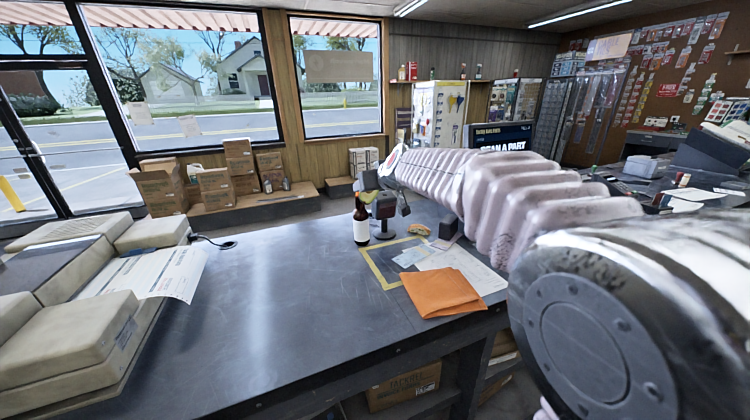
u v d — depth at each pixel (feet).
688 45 11.614
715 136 5.008
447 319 2.040
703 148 5.345
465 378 2.888
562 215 0.447
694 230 0.310
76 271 1.939
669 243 0.285
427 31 13.229
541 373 0.433
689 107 11.950
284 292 2.385
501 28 14.722
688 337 0.238
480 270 2.589
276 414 1.707
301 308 2.195
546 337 0.407
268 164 12.069
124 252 2.441
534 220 0.472
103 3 8.828
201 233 10.356
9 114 9.039
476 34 14.293
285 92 11.883
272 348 1.846
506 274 2.525
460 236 3.205
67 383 1.381
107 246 2.318
